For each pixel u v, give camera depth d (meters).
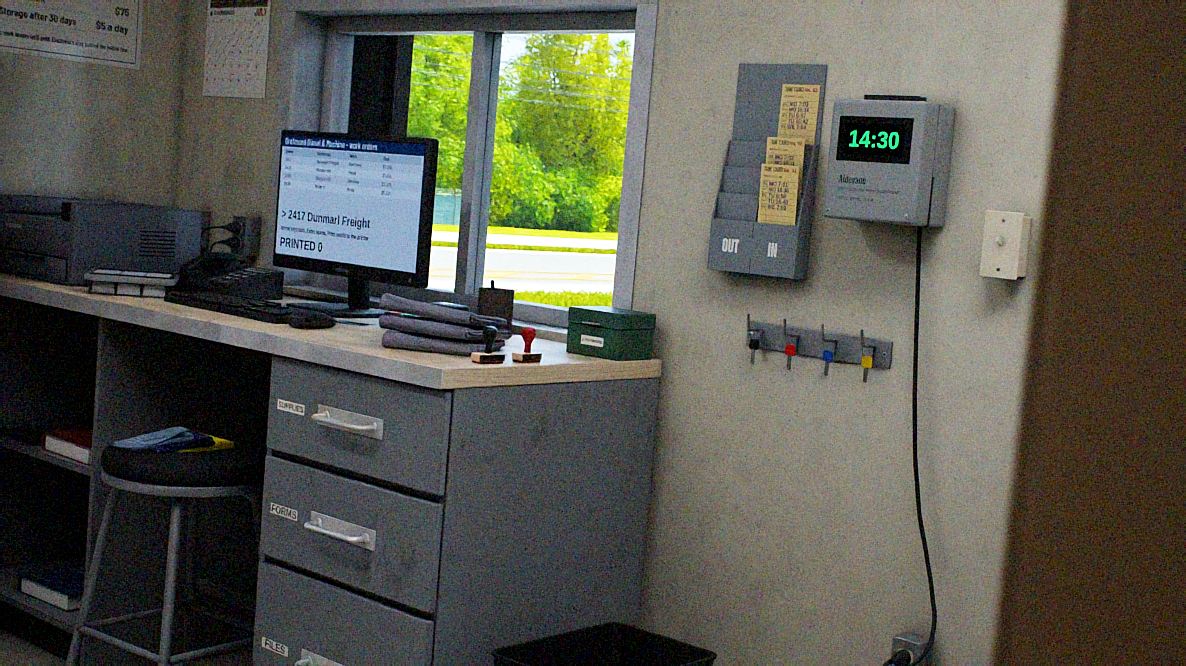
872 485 2.856
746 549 3.047
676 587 3.164
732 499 3.068
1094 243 0.348
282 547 3.040
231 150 4.154
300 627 3.006
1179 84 0.335
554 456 2.961
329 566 2.945
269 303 3.411
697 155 3.116
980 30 2.702
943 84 2.751
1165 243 0.338
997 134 2.683
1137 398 0.342
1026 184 2.649
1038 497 0.358
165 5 4.237
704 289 3.108
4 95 3.922
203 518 3.767
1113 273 0.345
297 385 3.003
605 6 3.307
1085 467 0.350
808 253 2.939
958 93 2.732
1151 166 0.340
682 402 3.148
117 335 3.528
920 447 2.790
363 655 2.882
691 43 3.123
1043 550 0.357
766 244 2.949
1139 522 0.342
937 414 2.766
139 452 3.231
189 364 3.683
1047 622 0.357
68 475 4.168
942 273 2.757
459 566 2.802
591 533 3.073
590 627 3.027
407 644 2.801
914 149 2.662
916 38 2.786
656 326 3.191
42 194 4.033
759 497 3.025
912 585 2.804
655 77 3.185
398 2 3.699
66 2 4.017
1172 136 0.336
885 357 2.830
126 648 3.223
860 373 2.871
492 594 2.877
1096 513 0.349
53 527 4.153
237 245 4.042
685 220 3.138
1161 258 0.338
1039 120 2.632
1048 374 0.356
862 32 2.859
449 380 2.726
